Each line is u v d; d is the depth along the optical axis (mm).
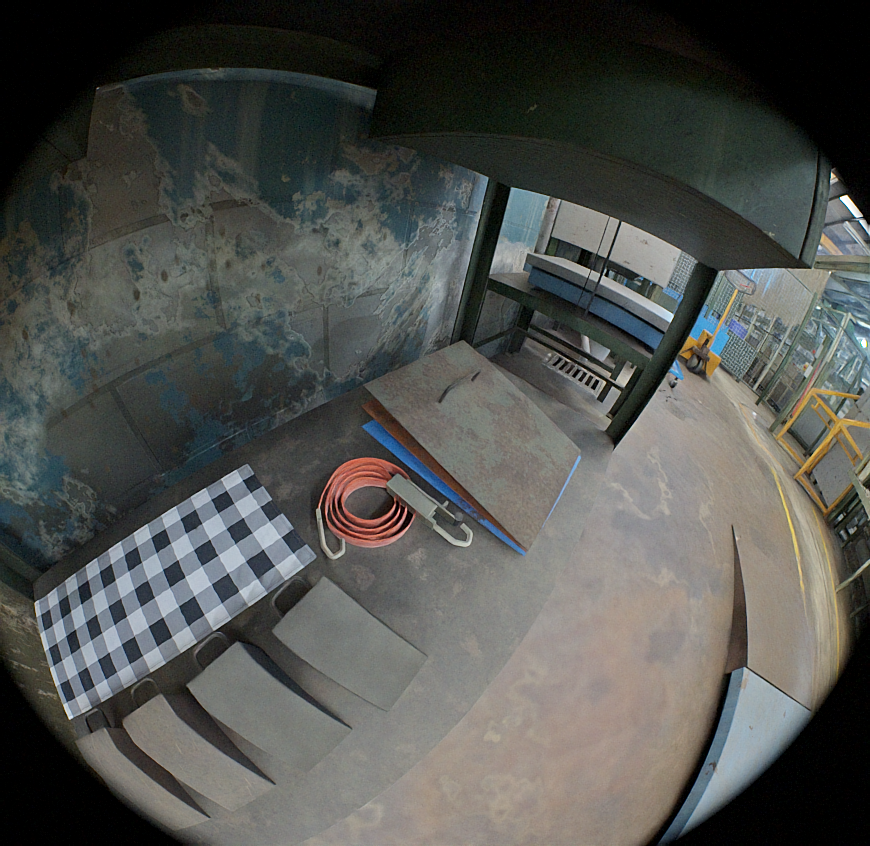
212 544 328
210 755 101
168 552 294
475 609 339
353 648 243
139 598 226
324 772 147
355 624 258
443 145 261
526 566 395
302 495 425
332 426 545
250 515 378
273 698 177
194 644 219
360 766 163
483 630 317
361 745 185
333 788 131
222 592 284
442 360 577
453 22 84
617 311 627
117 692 109
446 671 272
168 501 351
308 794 116
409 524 395
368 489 457
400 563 375
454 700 243
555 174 267
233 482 411
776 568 548
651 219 267
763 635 308
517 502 440
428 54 139
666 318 549
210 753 103
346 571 353
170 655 193
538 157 217
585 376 1420
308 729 175
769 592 445
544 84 117
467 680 265
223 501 382
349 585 339
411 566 375
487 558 399
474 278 742
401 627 309
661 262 742
